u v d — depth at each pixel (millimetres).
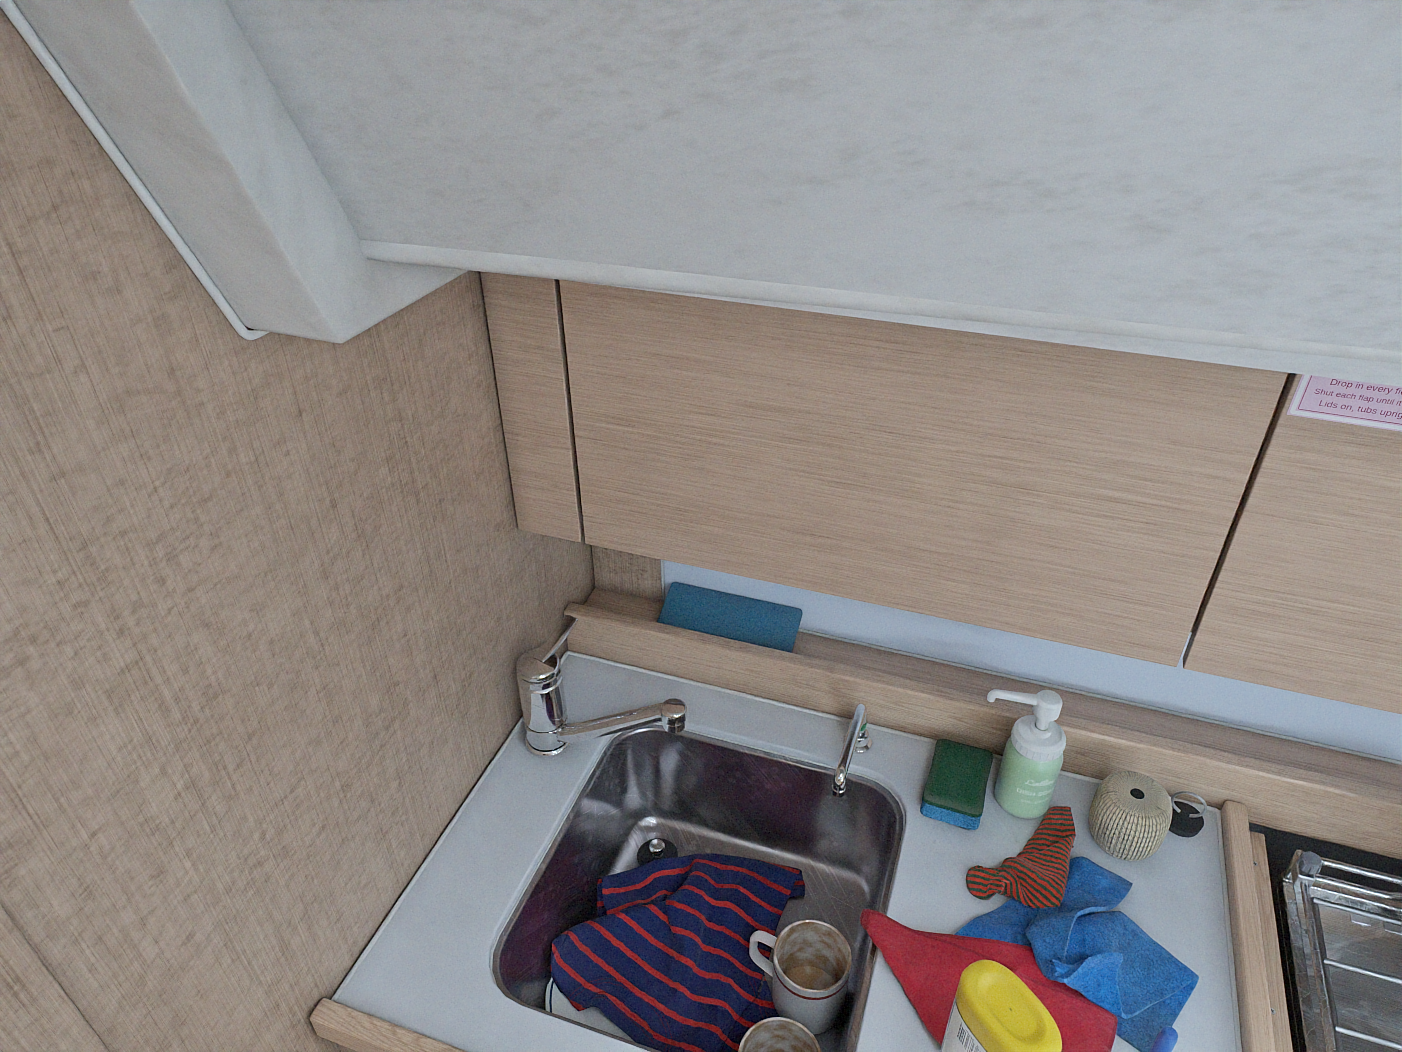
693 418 932
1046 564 893
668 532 1023
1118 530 849
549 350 943
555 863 1068
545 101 489
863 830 1172
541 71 474
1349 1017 942
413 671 947
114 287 560
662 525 1020
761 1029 981
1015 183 440
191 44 488
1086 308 485
